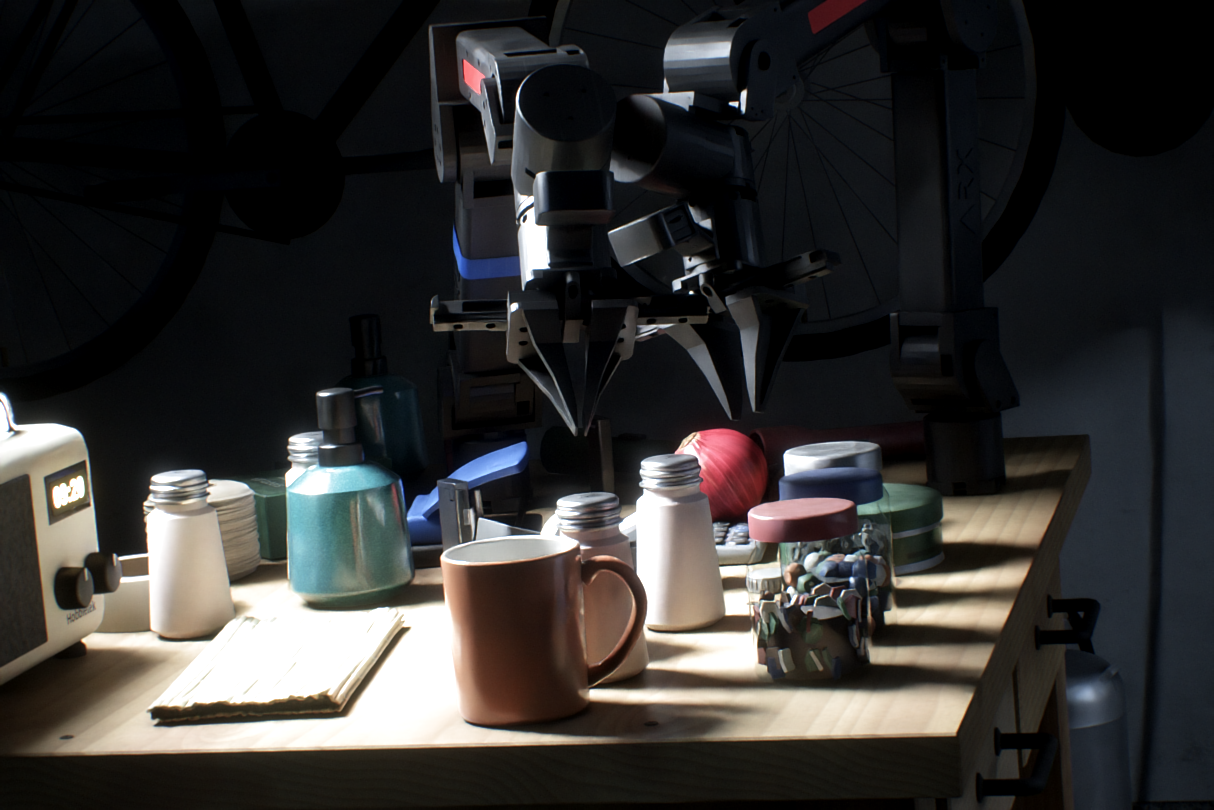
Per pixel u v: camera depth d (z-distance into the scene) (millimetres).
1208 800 3971
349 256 4124
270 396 4182
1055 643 2199
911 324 2250
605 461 2351
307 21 4086
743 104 2024
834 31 2112
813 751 1581
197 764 1664
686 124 1991
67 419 4258
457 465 2375
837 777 1580
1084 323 3907
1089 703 3591
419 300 4110
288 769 1652
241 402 4194
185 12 4124
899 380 2266
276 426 4187
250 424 4195
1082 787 3601
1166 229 3864
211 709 1734
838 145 3945
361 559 2019
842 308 3977
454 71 2130
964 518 2178
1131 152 3732
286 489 2045
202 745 1672
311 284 4143
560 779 1616
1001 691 1768
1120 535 3939
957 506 2230
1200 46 3726
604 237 1844
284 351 4167
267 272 4155
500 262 2227
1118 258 3884
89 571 1919
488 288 2246
